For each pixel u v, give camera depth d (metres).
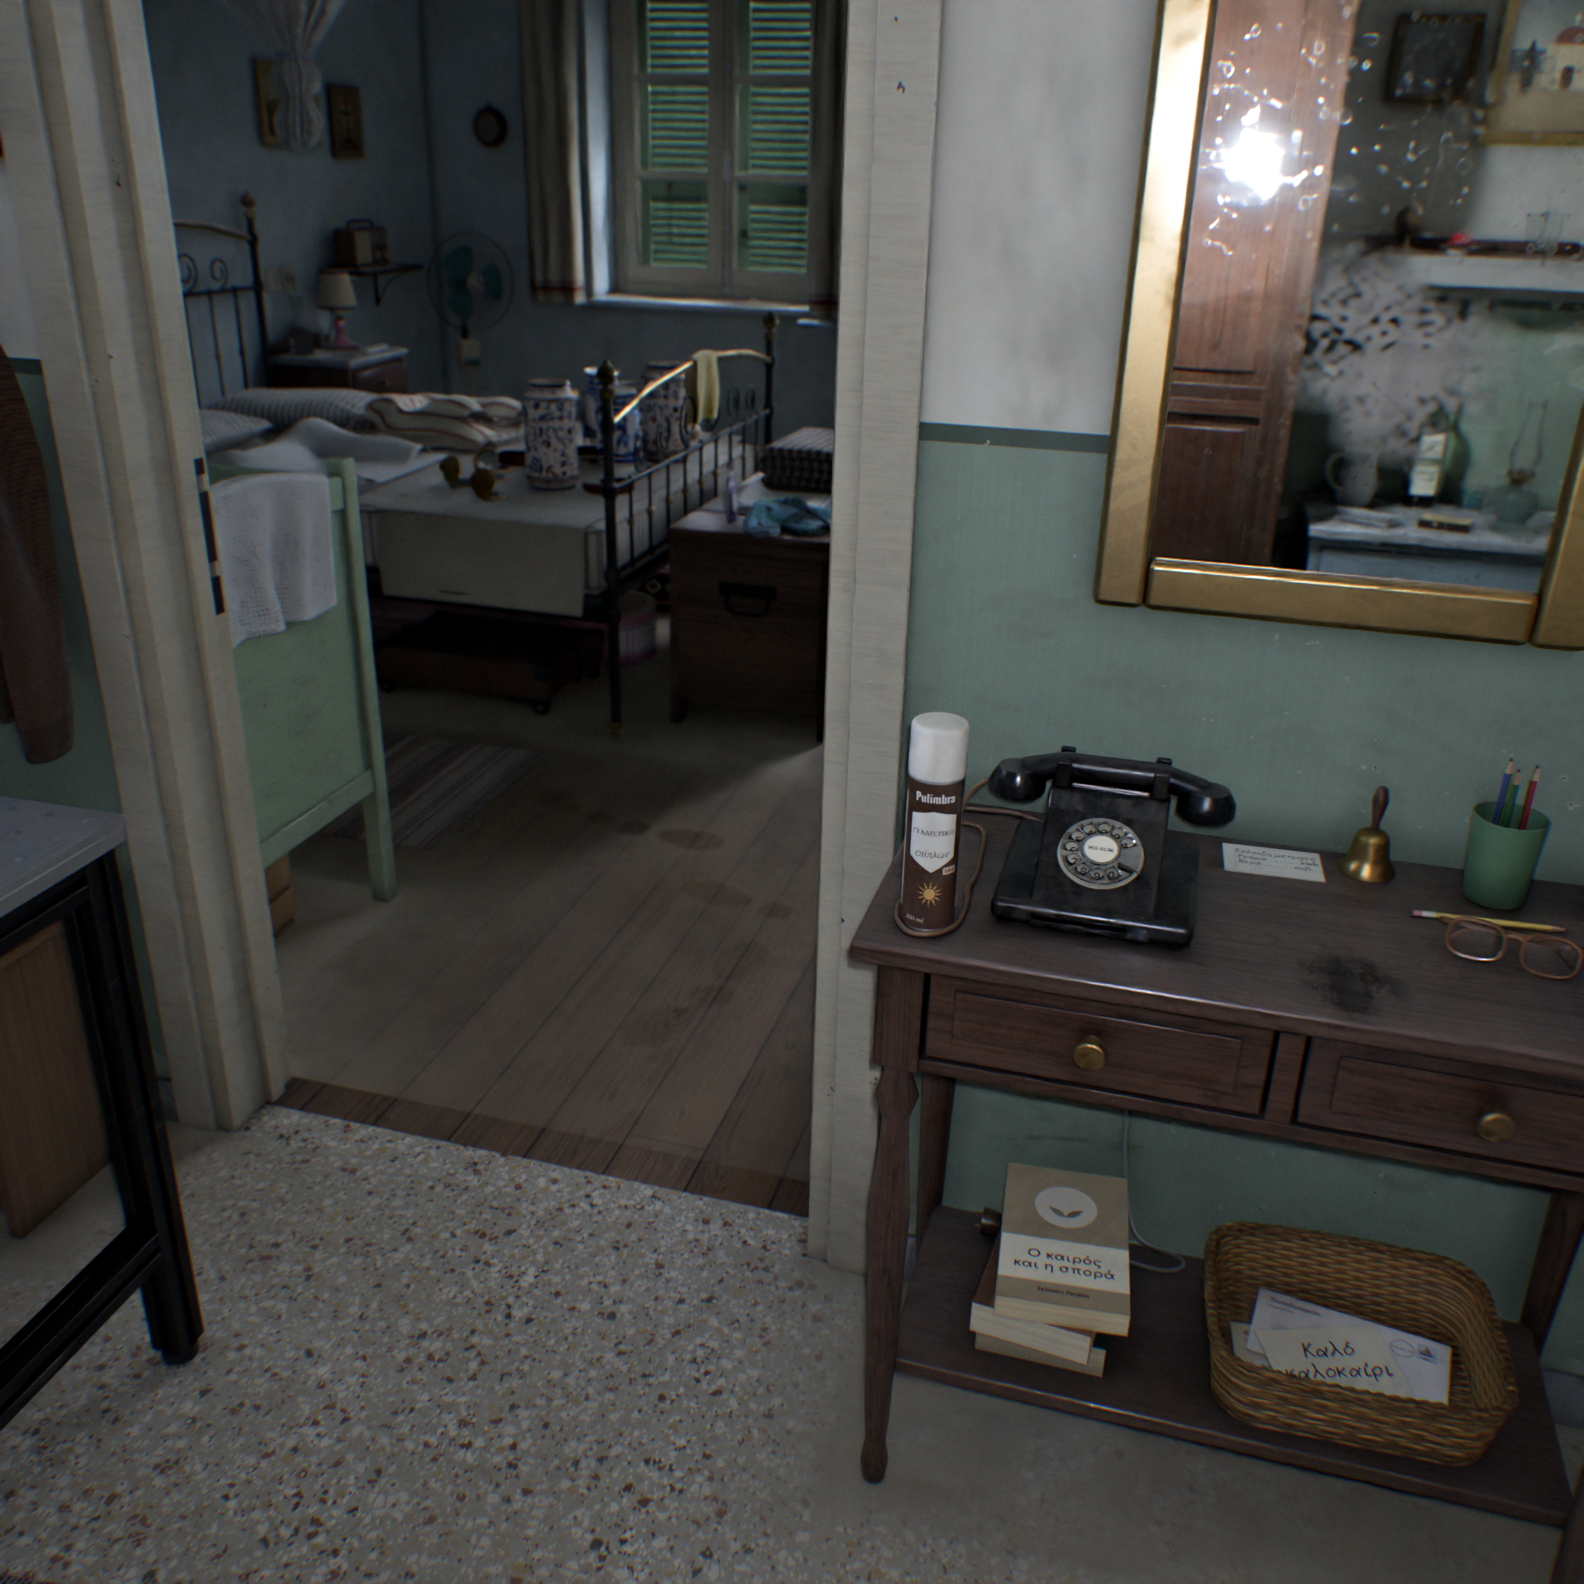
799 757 3.831
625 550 3.891
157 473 1.950
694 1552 1.644
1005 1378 1.652
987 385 1.551
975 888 1.522
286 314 5.461
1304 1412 1.571
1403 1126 1.354
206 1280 2.019
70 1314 1.656
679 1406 1.836
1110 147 1.431
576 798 3.554
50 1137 2.111
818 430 4.554
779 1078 2.495
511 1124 2.359
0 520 1.816
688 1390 1.860
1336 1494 1.737
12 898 1.465
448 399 4.704
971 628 1.660
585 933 2.942
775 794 3.606
